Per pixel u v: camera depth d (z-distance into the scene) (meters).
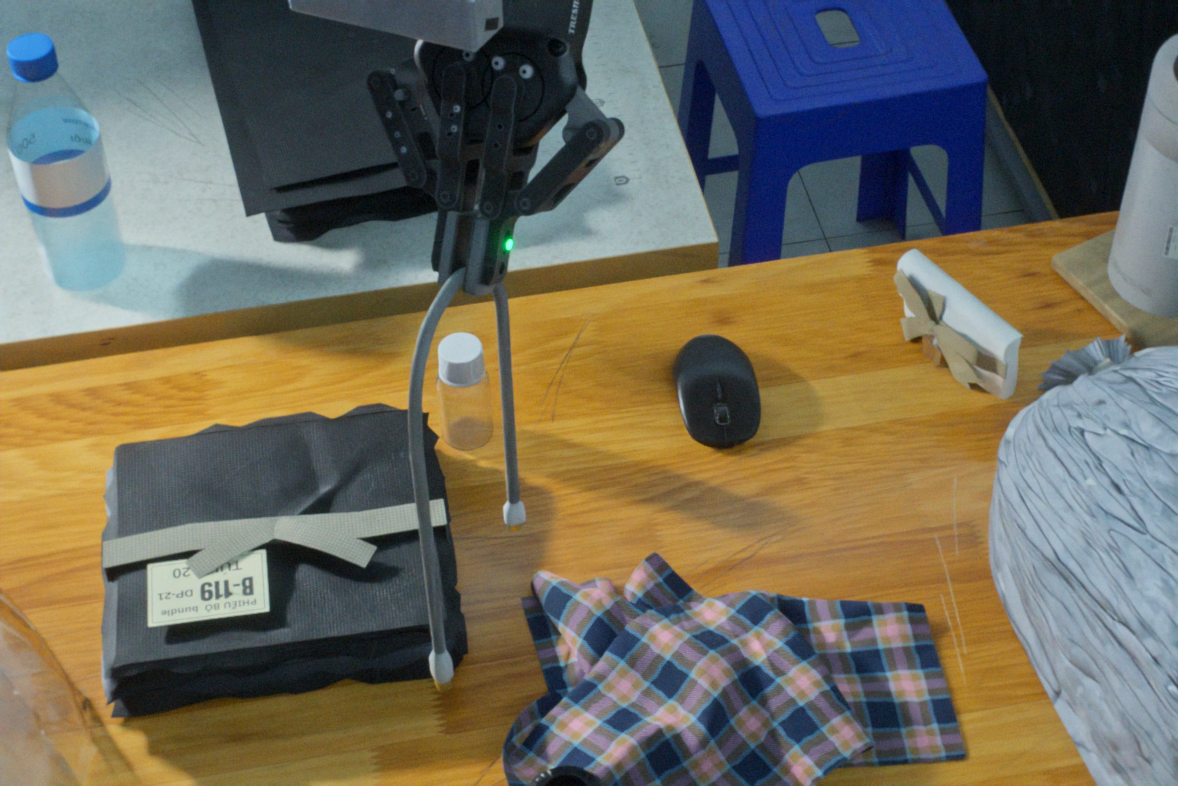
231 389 1.513
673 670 1.306
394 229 1.630
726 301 1.571
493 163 0.968
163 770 1.290
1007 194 2.799
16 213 1.648
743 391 1.479
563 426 1.485
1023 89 2.646
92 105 1.740
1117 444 1.272
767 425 1.484
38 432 1.486
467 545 1.411
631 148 1.695
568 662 1.341
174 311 1.570
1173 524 1.213
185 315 1.566
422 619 1.313
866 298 1.572
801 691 1.294
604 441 1.475
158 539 1.361
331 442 1.419
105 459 1.468
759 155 2.245
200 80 1.762
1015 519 1.306
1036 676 1.332
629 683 1.309
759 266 1.597
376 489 1.396
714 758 1.278
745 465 1.458
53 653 1.352
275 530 1.359
